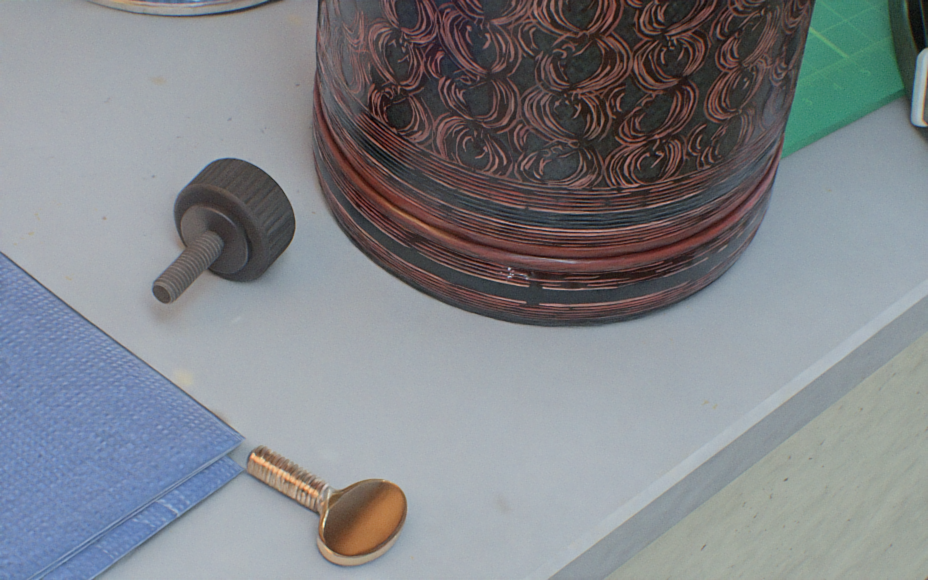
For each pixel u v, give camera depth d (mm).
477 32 451
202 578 450
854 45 575
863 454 600
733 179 490
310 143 536
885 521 646
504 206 479
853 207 540
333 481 470
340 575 454
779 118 494
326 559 457
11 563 438
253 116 540
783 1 461
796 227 534
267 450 465
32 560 439
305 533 460
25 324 482
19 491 450
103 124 534
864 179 547
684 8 444
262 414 480
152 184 522
